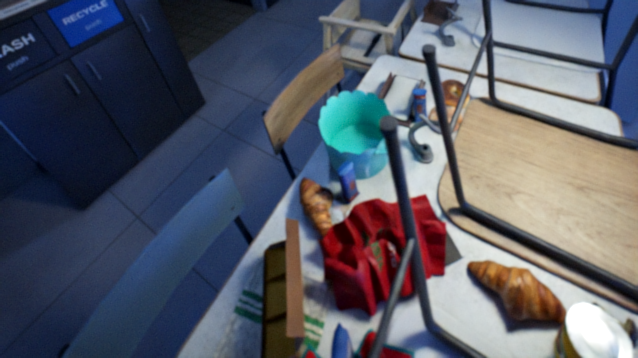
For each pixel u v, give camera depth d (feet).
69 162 4.944
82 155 5.083
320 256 2.164
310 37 8.711
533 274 1.936
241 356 1.790
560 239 2.036
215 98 7.141
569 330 1.494
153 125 6.027
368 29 4.595
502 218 2.180
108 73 5.226
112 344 2.039
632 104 5.149
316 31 8.927
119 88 5.407
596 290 1.813
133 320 2.169
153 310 2.303
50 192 5.643
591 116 2.802
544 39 3.692
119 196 5.398
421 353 1.690
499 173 2.444
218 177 2.612
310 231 2.305
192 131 6.407
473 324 1.786
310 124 6.164
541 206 2.212
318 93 3.928
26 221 5.238
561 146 2.563
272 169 5.449
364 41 5.442
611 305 1.779
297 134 6.003
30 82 4.401
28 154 6.031
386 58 3.831
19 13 4.200
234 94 7.170
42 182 5.845
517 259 2.009
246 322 1.912
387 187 2.504
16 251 4.845
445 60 3.665
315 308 1.925
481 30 3.992
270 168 5.470
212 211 2.639
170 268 2.396
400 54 3.879
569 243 2.012
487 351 1.666
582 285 1.845
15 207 5.483
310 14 9.781
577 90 3.061
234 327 1.900
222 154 5.844
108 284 4.308
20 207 5.470
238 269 2.162
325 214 2.285
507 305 1.778
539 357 1.650
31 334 3.957
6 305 4.258
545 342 1.692
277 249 2.175
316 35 8.756
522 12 4.207
